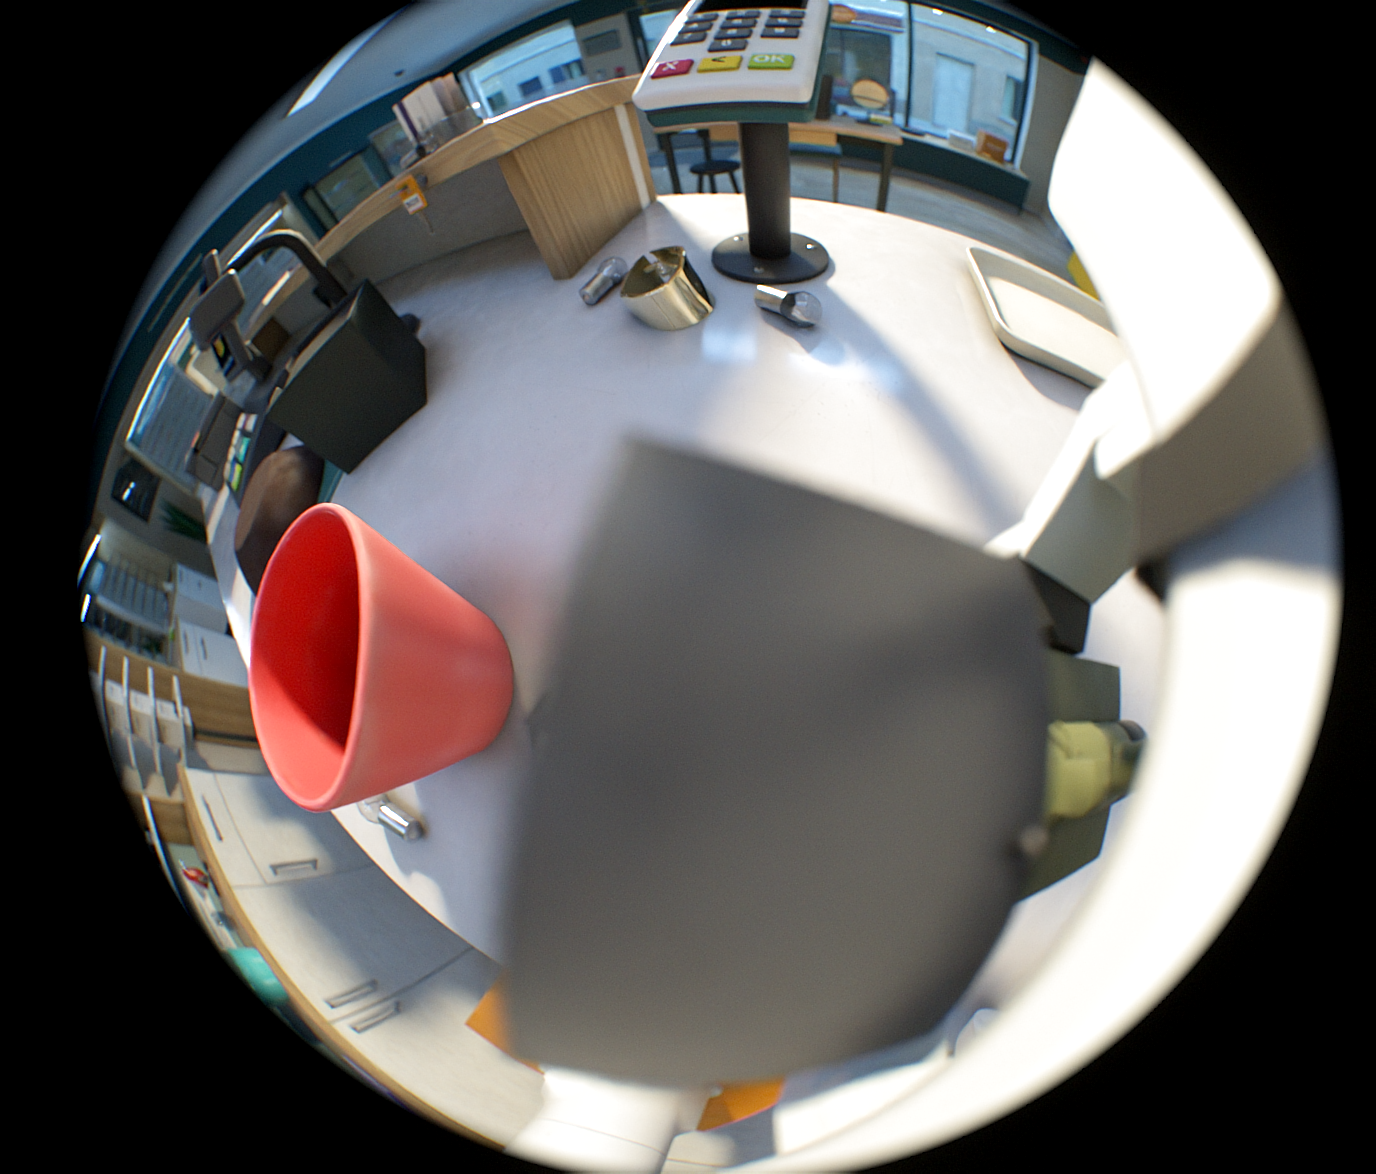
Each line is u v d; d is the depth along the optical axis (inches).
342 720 4.38
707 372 7.99
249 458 9.80
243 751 33.60
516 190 6.85
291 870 15.54
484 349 9.69
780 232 8.15
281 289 8.71
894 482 6.65
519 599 6.81
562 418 8.10
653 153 111.07
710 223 10.69
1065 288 7.56
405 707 3.20
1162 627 4.72
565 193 8.03
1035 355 6.89
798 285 8.81
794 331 8.17
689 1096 3.40
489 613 6.80
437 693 3.85
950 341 7.69
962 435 6.81
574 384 8.42
